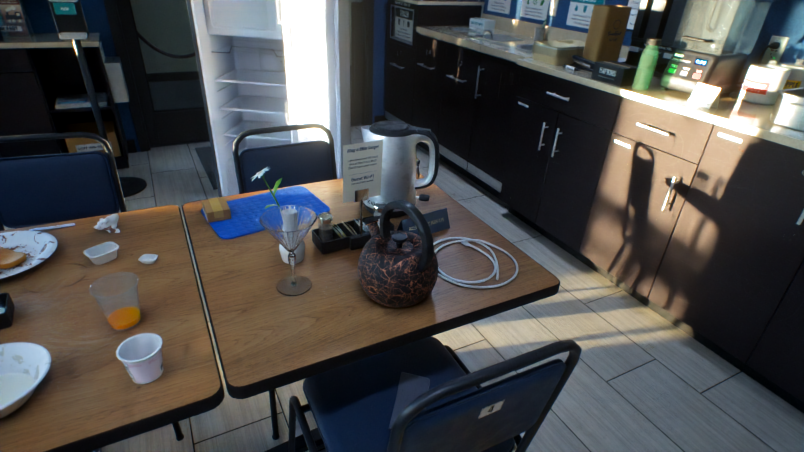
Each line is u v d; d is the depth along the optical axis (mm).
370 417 1107
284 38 2251
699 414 1737
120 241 1175
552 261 2584
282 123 2959
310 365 854
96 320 928
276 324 942
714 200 1808
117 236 1195
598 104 2188
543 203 2637
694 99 1862
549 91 2438
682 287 1994
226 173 2825
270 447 1535
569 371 836
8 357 799
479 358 1924
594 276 2478
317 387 1180
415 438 717
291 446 1337
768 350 1743
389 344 925
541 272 1147
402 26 3832
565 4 3074
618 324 2152
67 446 699
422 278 954
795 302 1635
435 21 3645
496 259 1177
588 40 2409
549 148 2515
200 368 834
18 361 801
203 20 2413
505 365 714
